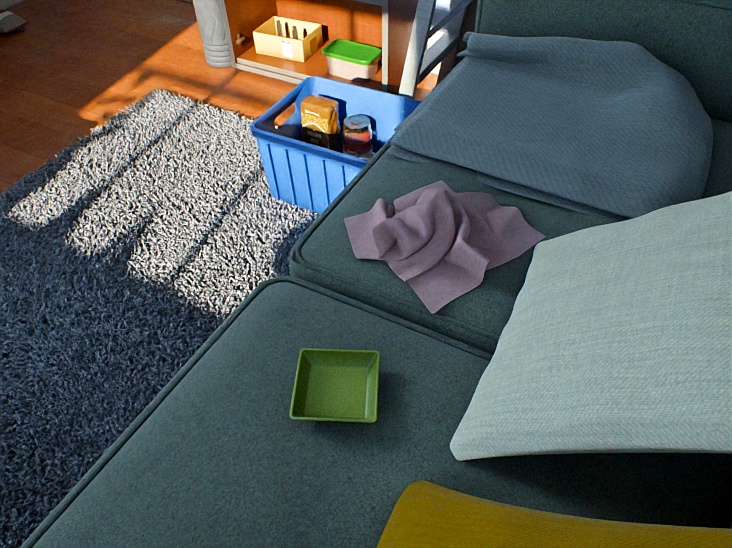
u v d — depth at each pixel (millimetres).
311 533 524
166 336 1215
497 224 793
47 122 1840
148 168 1615
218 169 1615
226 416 606
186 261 1365
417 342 674
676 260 522
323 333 684
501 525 412
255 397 623
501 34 1127
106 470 582
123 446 608
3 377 1148
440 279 742
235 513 529
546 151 872
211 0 1899
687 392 429
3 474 1008
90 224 1459
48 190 1569
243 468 561
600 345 500
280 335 683
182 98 1896
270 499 540
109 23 2360
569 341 527
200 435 592
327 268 783
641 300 506
